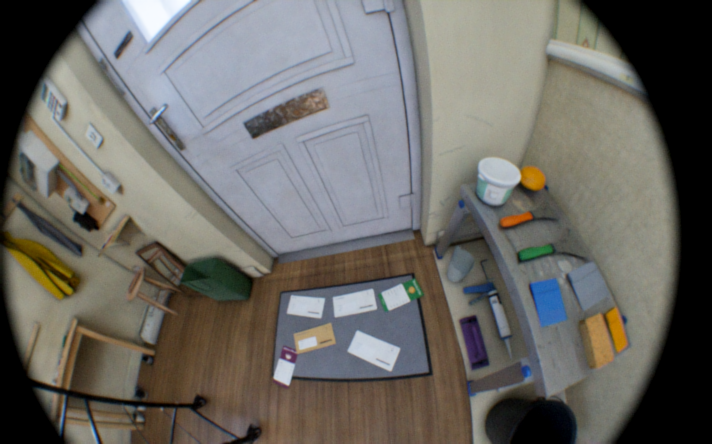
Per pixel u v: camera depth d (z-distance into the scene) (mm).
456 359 632
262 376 828
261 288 1167
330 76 450
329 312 937
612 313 159
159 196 623
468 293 765
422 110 496
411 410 574
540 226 353
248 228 1018
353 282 998
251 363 886
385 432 547
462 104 397
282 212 929
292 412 687
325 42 364
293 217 963
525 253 321
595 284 214
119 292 1119
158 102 411
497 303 649
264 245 1161
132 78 304
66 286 579
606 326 161
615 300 184
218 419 713
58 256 581
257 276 1229
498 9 167
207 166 675
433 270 892
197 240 901
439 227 853
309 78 452
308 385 752
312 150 664
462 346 650
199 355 998
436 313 773
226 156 650
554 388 170
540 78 266
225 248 971
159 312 1311
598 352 140
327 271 1089
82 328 580
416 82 449
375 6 276
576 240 283
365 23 321
